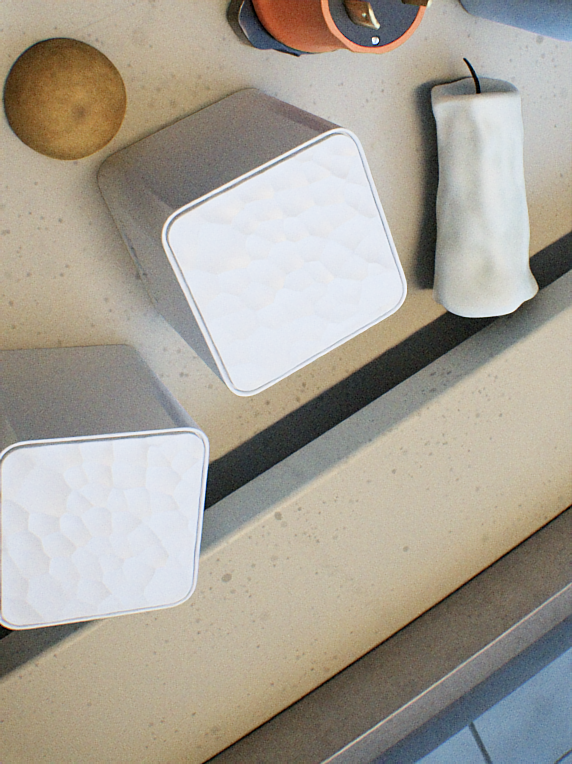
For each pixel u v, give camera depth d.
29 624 0.419
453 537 0.561
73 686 0.474
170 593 0.448
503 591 0.566
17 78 0.419
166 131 0.467
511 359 0.537
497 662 0.549
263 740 0.534
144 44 0.454
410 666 0.545
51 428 0.404
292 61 0.491
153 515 0.429
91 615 0.431
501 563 0.583
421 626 0.565
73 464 0.404
